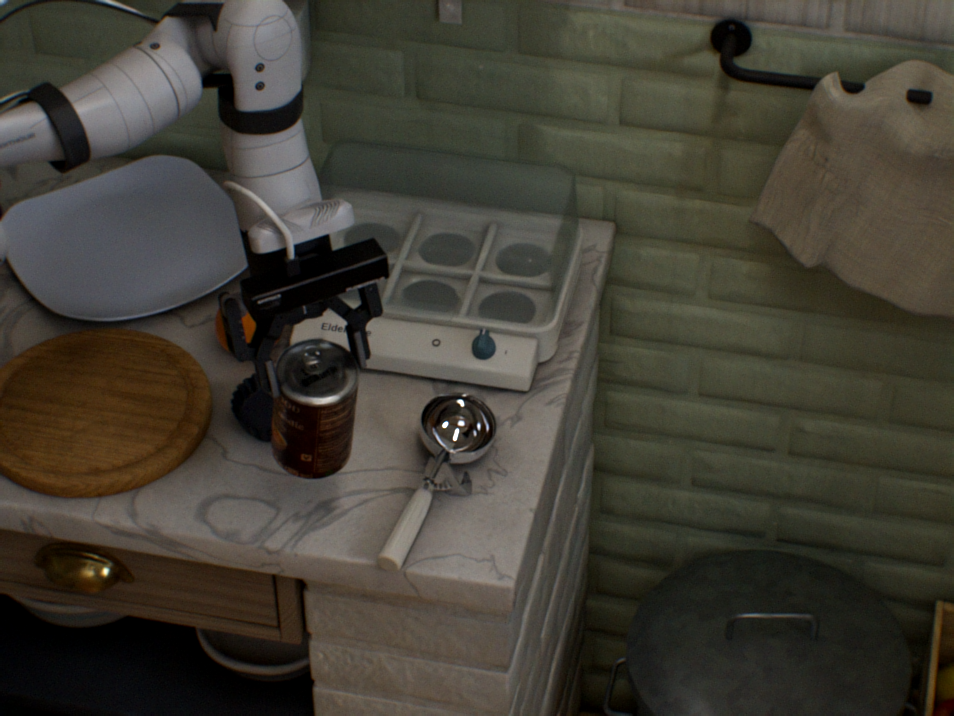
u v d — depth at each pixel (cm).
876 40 214.9
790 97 221.5
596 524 269.0
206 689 239.8
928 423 246.2
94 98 164.6
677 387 250.9
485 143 233.7
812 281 236.3
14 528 204.2
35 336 221.1
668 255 238.4
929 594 264.4
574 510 249.7
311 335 216.2
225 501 202.6
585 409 243.2
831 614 249.2
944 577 261.9
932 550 259.3
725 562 256.4
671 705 240.4
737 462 256.8
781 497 259.0
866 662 243.8
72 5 233.8
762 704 238.9
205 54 173.5
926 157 209.6
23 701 239.9
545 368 217.4
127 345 217.0
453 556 197.1
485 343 211.7
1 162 164.1
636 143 229.4
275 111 173.3
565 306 219.8
